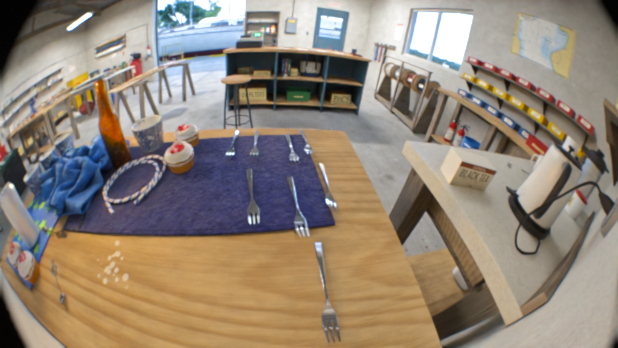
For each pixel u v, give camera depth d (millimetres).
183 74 2826
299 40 4974
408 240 1389
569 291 95
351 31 4950
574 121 701
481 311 297
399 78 3136
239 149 466
